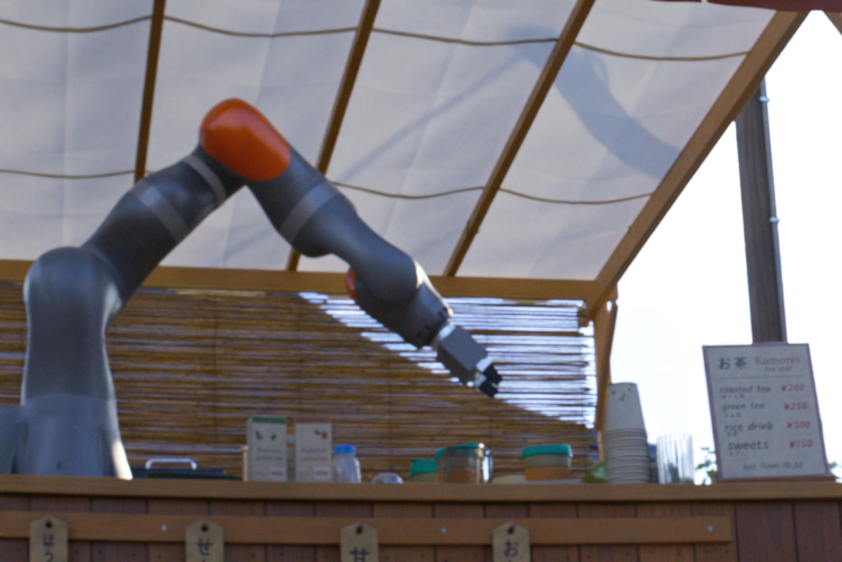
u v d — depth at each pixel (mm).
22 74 4492
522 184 5413
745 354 3722
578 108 4995
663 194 5286
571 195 5467
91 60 4480
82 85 4596
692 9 4574
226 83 4693
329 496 3246
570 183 5386
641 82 4887
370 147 5086
